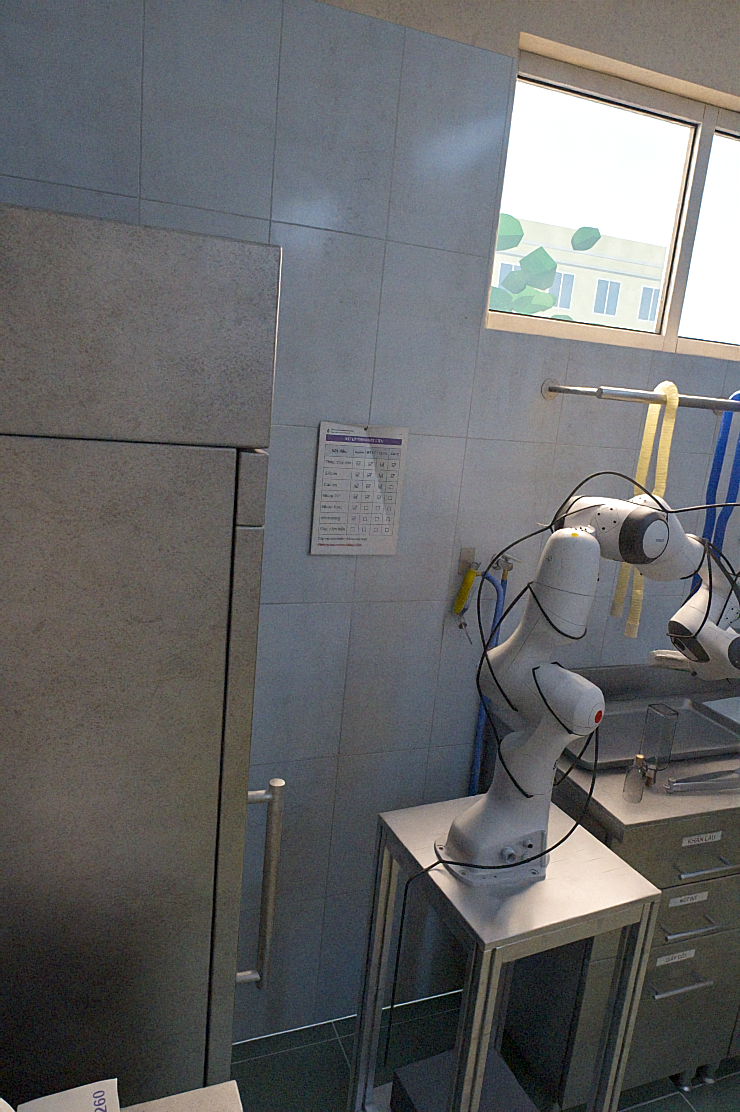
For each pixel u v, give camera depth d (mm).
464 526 1853
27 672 873
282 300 1565
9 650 860
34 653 871
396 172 1583
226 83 1430
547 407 1853
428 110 1575
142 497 871
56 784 918
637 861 1604
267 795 1068
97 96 1361
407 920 2099
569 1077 1701
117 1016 1028
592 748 1829
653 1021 1760
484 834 1384
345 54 1492
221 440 887
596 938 1618
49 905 954
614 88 1784
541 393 1837
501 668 1391
